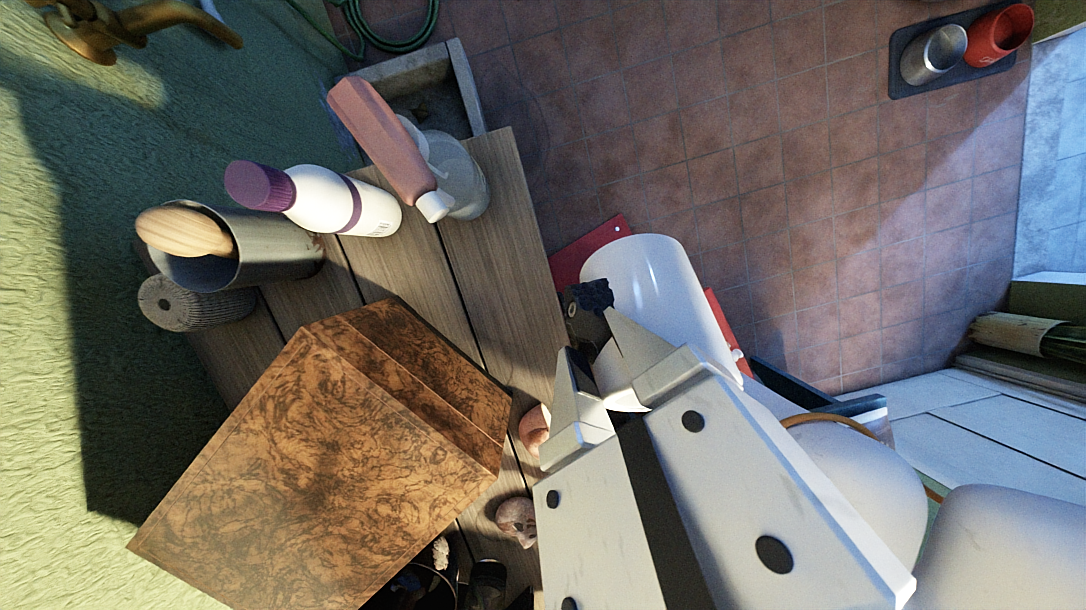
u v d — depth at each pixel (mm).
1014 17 1024
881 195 1175
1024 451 927
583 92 1083
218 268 306
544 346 395
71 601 266
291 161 672
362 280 373
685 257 180
